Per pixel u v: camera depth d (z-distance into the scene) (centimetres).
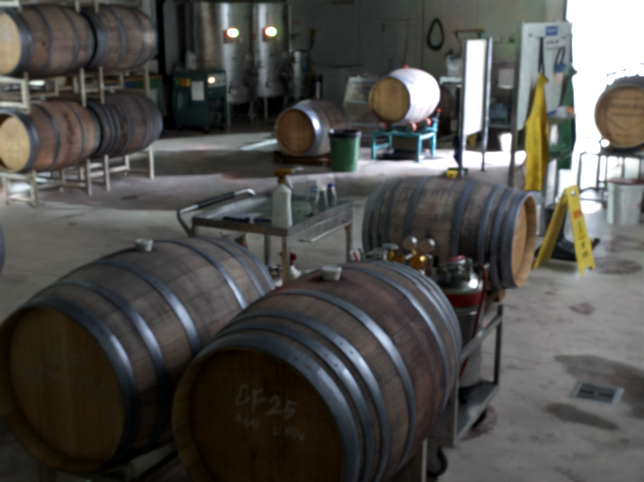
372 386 240.9
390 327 259.3
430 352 269.9
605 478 347.2
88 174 880.7
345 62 1788.3
